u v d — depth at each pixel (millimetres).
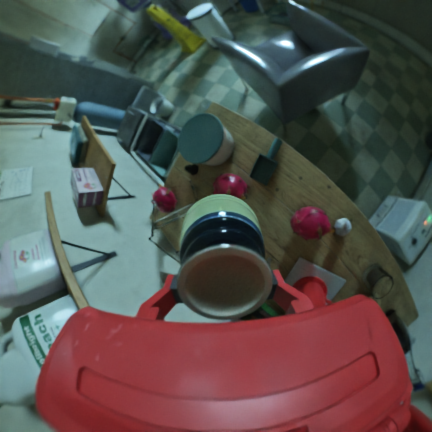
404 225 481
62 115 601
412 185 641
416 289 331
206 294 96
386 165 761
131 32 986
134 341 52
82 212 480
